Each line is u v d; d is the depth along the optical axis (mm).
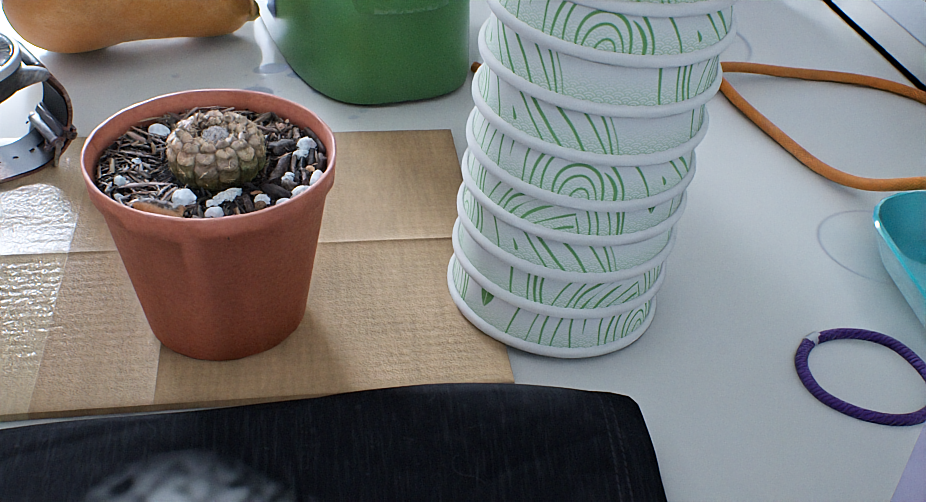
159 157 351
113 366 359
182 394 350
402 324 384
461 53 524
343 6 489
